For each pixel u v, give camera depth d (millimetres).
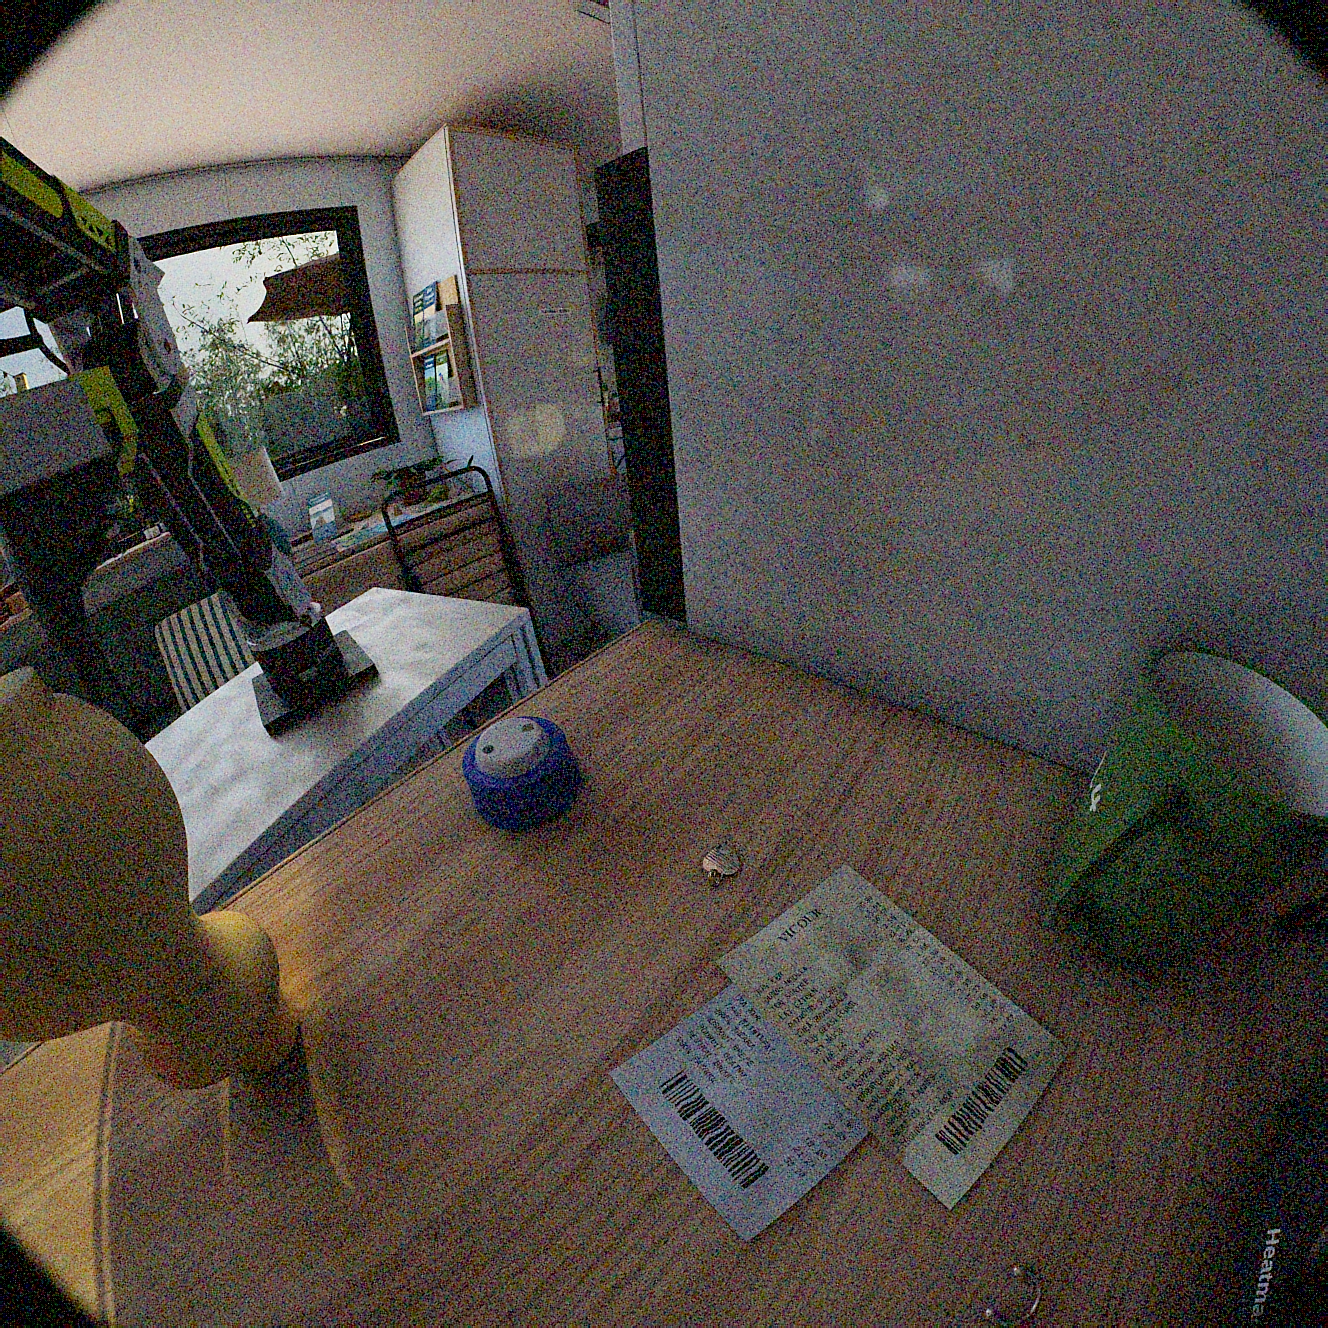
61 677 846
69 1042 87
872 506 216
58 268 108
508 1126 107
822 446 217
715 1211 85
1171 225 79
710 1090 116
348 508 1598
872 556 229
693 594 323
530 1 516
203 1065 78
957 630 217
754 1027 132
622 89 160
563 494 1642
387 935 162
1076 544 161
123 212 573
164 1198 57
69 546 71
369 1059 120
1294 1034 68
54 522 67
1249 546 110
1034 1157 79
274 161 830
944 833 185
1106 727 182
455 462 1744
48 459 63
